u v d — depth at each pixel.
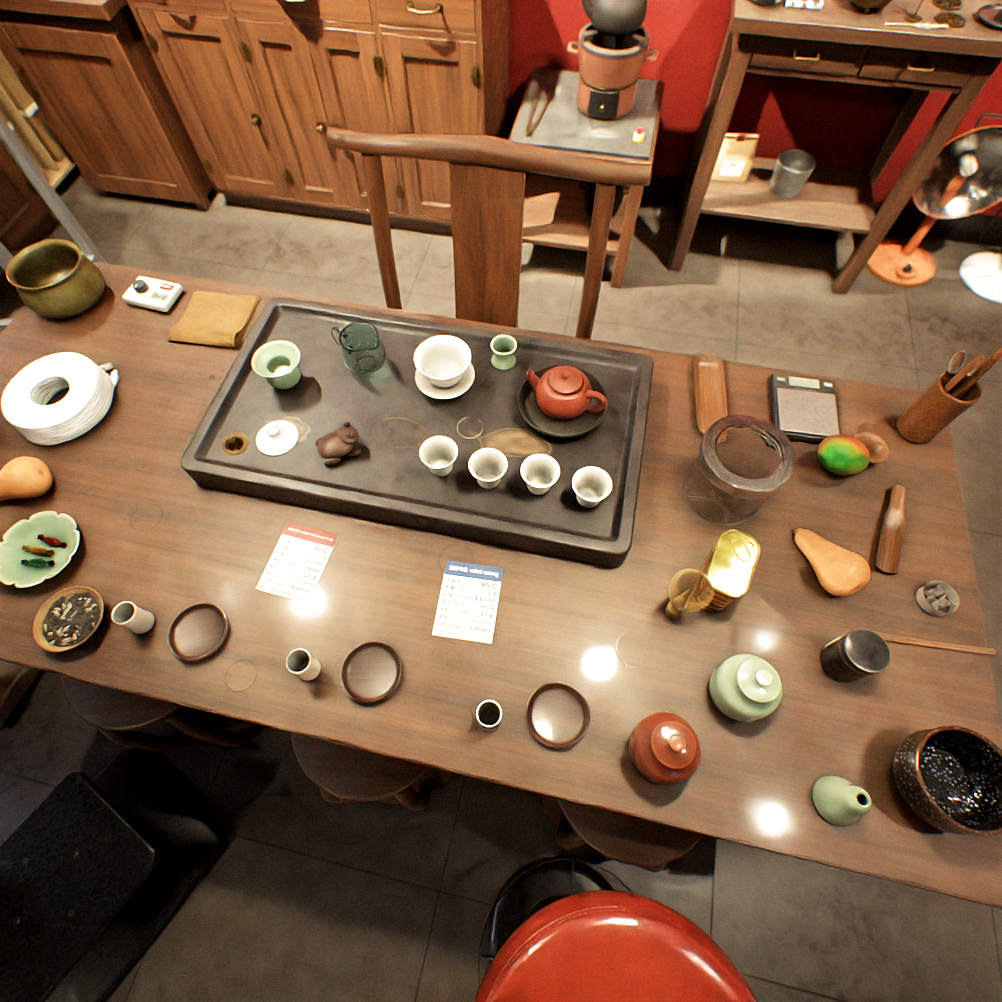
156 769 1.454
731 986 0.602
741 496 0.850
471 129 1.939
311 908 1.316
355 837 1.379
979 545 1.698
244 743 1.479
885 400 1.060
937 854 0.734
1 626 0.889
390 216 2.308
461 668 0.849
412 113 1.943
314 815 1.402
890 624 0.870
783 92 1.986
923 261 2.194
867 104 1.963
